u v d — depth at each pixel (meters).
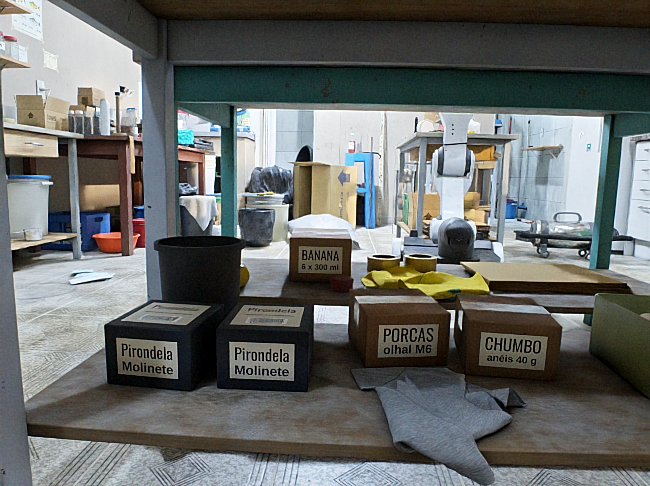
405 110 1.645
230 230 1.687
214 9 0.842
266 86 1.039
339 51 0.896
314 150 5.208
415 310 0.744
